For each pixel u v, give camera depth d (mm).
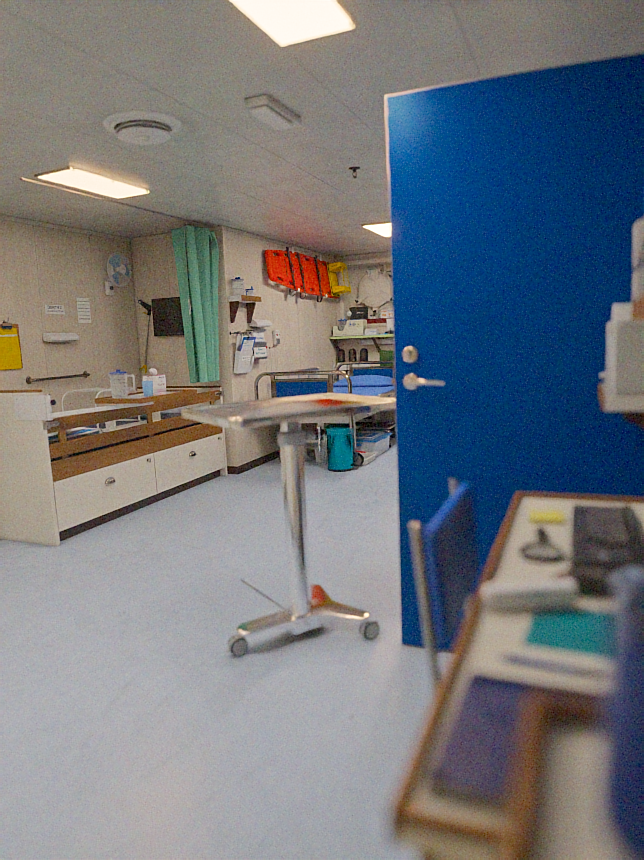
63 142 2918
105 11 1773
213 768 1700
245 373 5687
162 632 2549
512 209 1957
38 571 3310
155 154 3205
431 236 2070
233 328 5474
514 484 2092
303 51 2116
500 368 2051
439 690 721
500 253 1993
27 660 2340
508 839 312
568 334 1952
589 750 403
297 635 2480
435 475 2195
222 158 3345
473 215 2006
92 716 1964
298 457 2343
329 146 3222
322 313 7340
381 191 4291
